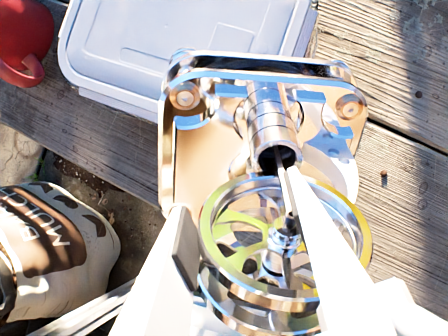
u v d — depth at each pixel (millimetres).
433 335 65
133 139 418
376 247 359
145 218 1270
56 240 1036
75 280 1071
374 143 359
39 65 429
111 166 425
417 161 349
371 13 357
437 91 343
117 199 1294
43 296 954
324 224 114
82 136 433
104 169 427
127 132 419
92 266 1137
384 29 354
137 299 114
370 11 357
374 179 359
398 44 351
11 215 1004
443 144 343
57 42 442
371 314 73
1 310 846
